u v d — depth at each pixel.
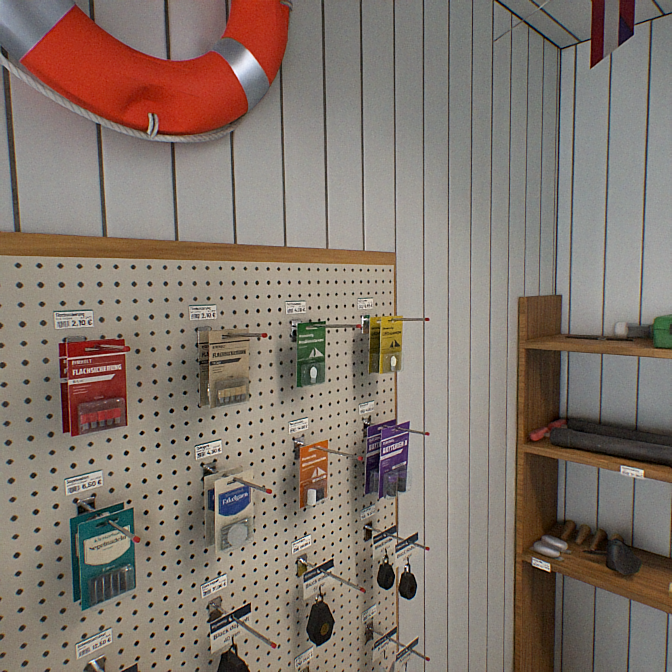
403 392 1.296
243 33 0.825
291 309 0.997
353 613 1.174
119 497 0.781
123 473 0.783
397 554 1.094
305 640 1.072
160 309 0.811
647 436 1.628
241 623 0.851
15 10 0.602
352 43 1.108
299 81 1.011
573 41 1.781
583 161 1.810
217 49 0.804
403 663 1.138
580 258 1.841
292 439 1.018
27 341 0.684
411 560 1.358
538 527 1.845
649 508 1.749
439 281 1.383
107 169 0.764
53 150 0.713
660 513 1.727
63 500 0.725
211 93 0.782
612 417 1.808
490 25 1.497
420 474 1.367
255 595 0.973
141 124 0.735
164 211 0.829
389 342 1.098
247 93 0.828
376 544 1.138
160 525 0.830
